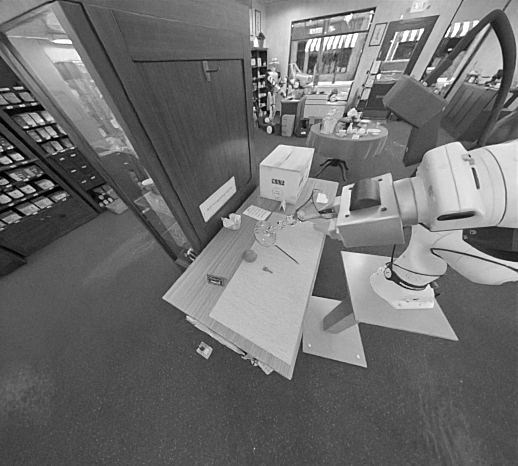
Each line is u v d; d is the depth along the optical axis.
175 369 1.156
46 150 1.879
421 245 0.492
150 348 1.253
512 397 0.978
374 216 0.195
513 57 0.129
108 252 1.964
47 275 1.778
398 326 0.581
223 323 0.551
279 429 0.941
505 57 0.130
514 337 1.178
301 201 1.016
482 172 0.147
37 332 1.378
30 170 1.836
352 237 0.223
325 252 1.791
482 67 4.065
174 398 1.054
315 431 0.929
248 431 0.942
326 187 1.112
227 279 0.668
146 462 0.886
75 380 1.144
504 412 0.939
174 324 1.363
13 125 1.641
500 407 0.953
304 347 1.195
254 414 0.987
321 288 1.510
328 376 1.087
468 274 0.385
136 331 1.342
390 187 0.218
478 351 1.135
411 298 0.603
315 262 0.698
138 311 1.454
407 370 1.087
